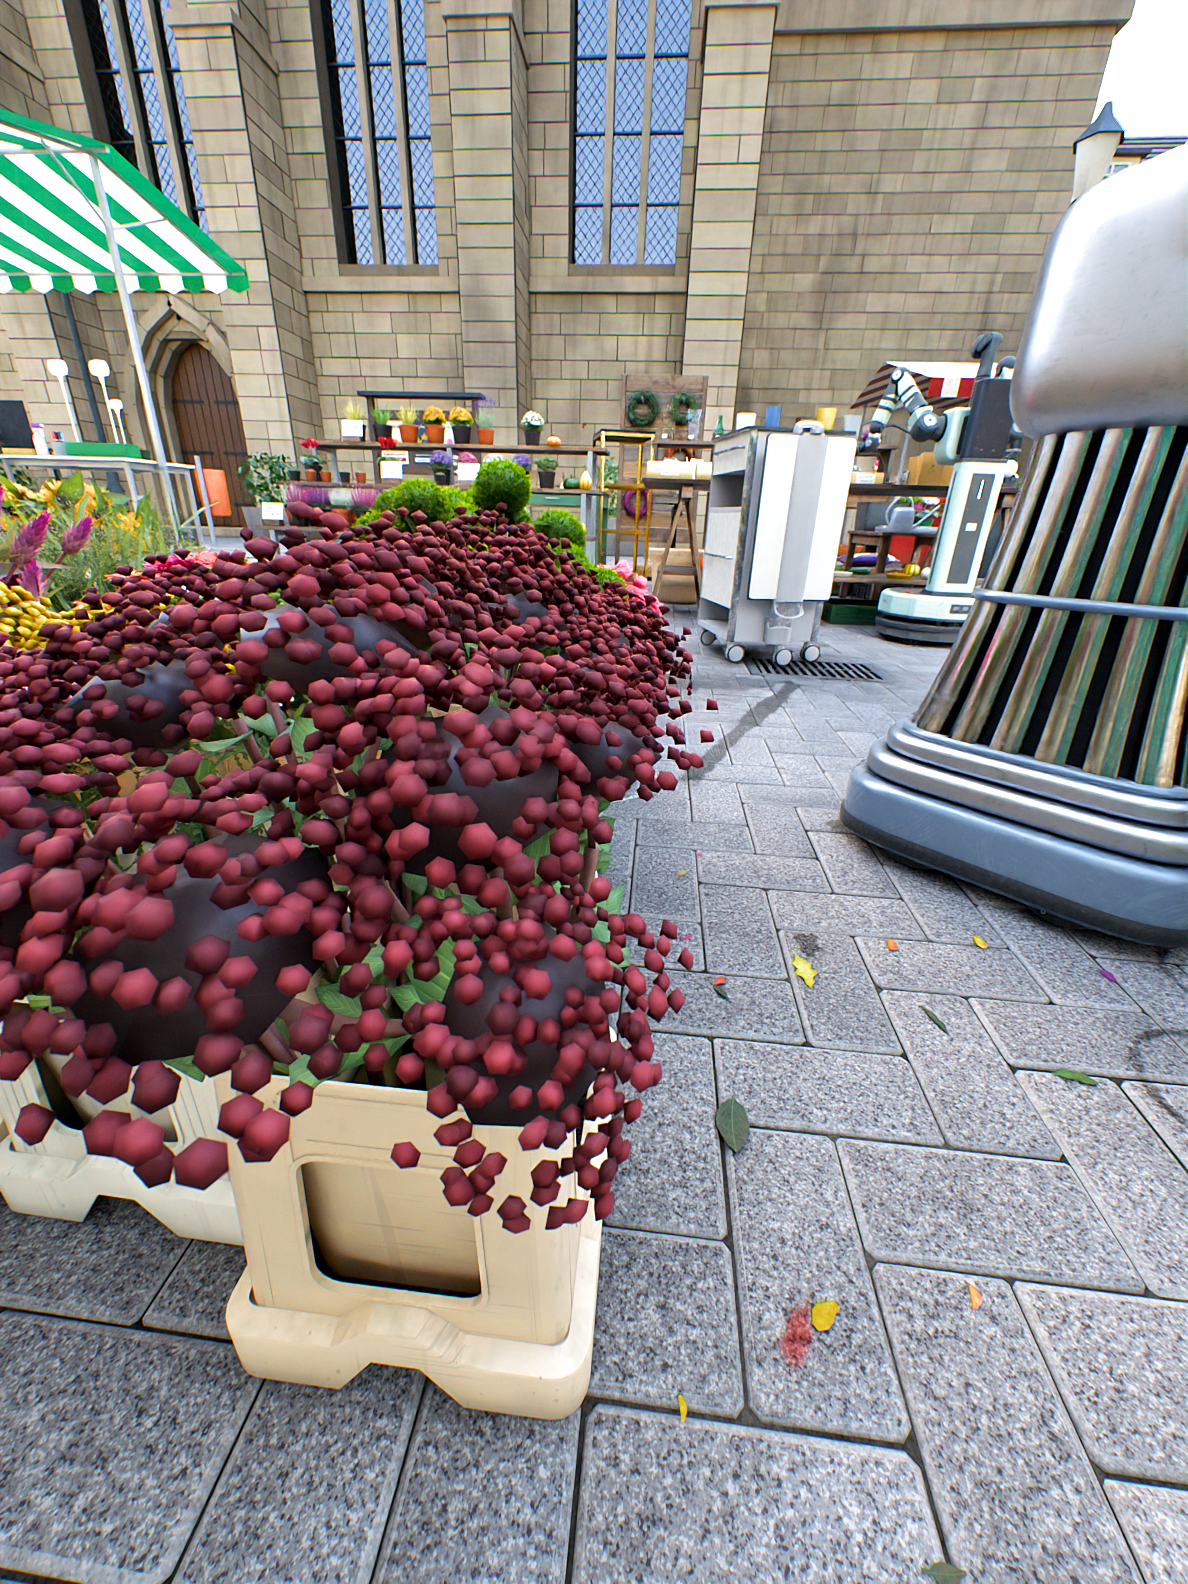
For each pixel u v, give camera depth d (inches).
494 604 12.94
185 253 167.00
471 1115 5.70
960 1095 25.17
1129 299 28.50
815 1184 21.63
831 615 144.57
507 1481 14.72
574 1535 14.11
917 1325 17.86
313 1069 5.09
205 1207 18.58
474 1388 15.43
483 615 10.23
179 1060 11.28
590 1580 13.39
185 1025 5.43
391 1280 16.97
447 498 27.40
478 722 7.70
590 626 11.11
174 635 10.57
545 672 7.30
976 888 39.79
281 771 6.28
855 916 36.61
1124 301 28.63
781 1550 13.88
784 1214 20.66
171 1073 4.83
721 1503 14.51
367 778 6.19
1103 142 234.29
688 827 46.47
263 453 403.50
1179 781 32.92
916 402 114.36
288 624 6.92
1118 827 32.74
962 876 38.28
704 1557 13.75
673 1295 18.36
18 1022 4.90
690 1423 15.81
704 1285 18.62
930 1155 22.74
